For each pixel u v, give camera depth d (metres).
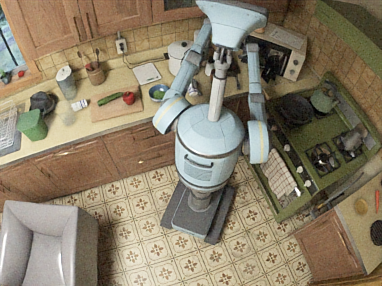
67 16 1.051
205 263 1.856
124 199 2.172
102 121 1.535
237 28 0.707
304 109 1.611
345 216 1.168
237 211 2.124
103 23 1.189
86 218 1.485
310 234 1.613
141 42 1.752
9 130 1.494
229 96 1.674
